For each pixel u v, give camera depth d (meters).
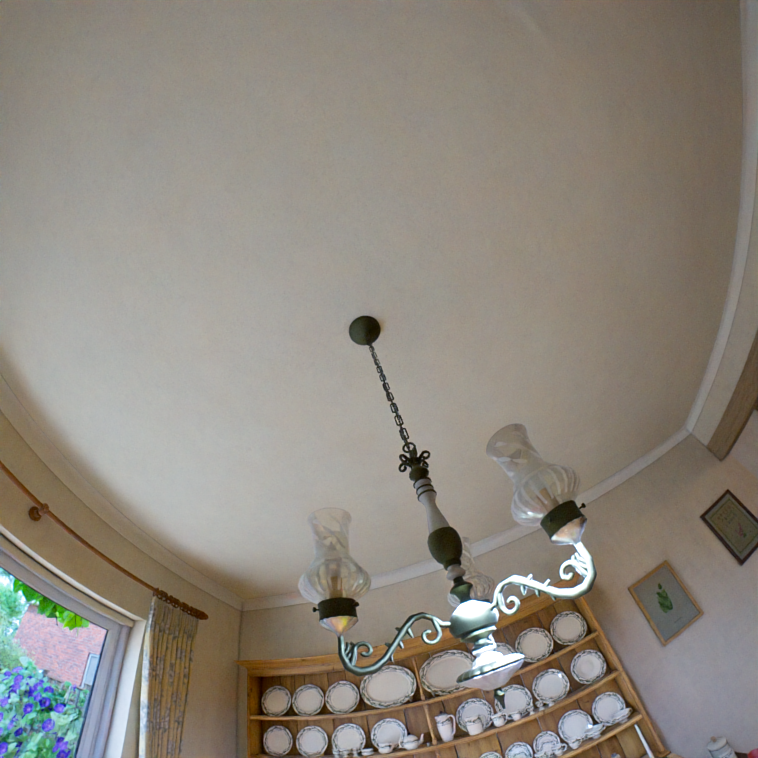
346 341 1.138
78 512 1.182
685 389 1.848
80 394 1.022
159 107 0.593
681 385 1.795
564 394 1.505
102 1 0.303
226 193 0.798
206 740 0.975
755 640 0.611
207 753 0.899
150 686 0.890
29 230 0.636
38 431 1.049
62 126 0.500
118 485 1.327
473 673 0.216
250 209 0.841
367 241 0.962
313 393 1.230
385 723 1.226
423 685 1.393
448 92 0.724
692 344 1.571
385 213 0.922
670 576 1.334
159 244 0.827
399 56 0.643
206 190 0.779
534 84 0.710
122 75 0.486
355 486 1.571
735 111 0.658
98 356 0.964
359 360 1.188
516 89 0.722
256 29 0.523
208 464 1.338
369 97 0.713
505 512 2.050
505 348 1.276
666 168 0.890
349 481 1.542
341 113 0.731
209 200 0.797
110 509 1.402
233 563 1.863
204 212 0.813
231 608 2.114
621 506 2.011
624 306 1.274
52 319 0.833
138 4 0.355
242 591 2.149
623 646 1.145
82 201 0.668
